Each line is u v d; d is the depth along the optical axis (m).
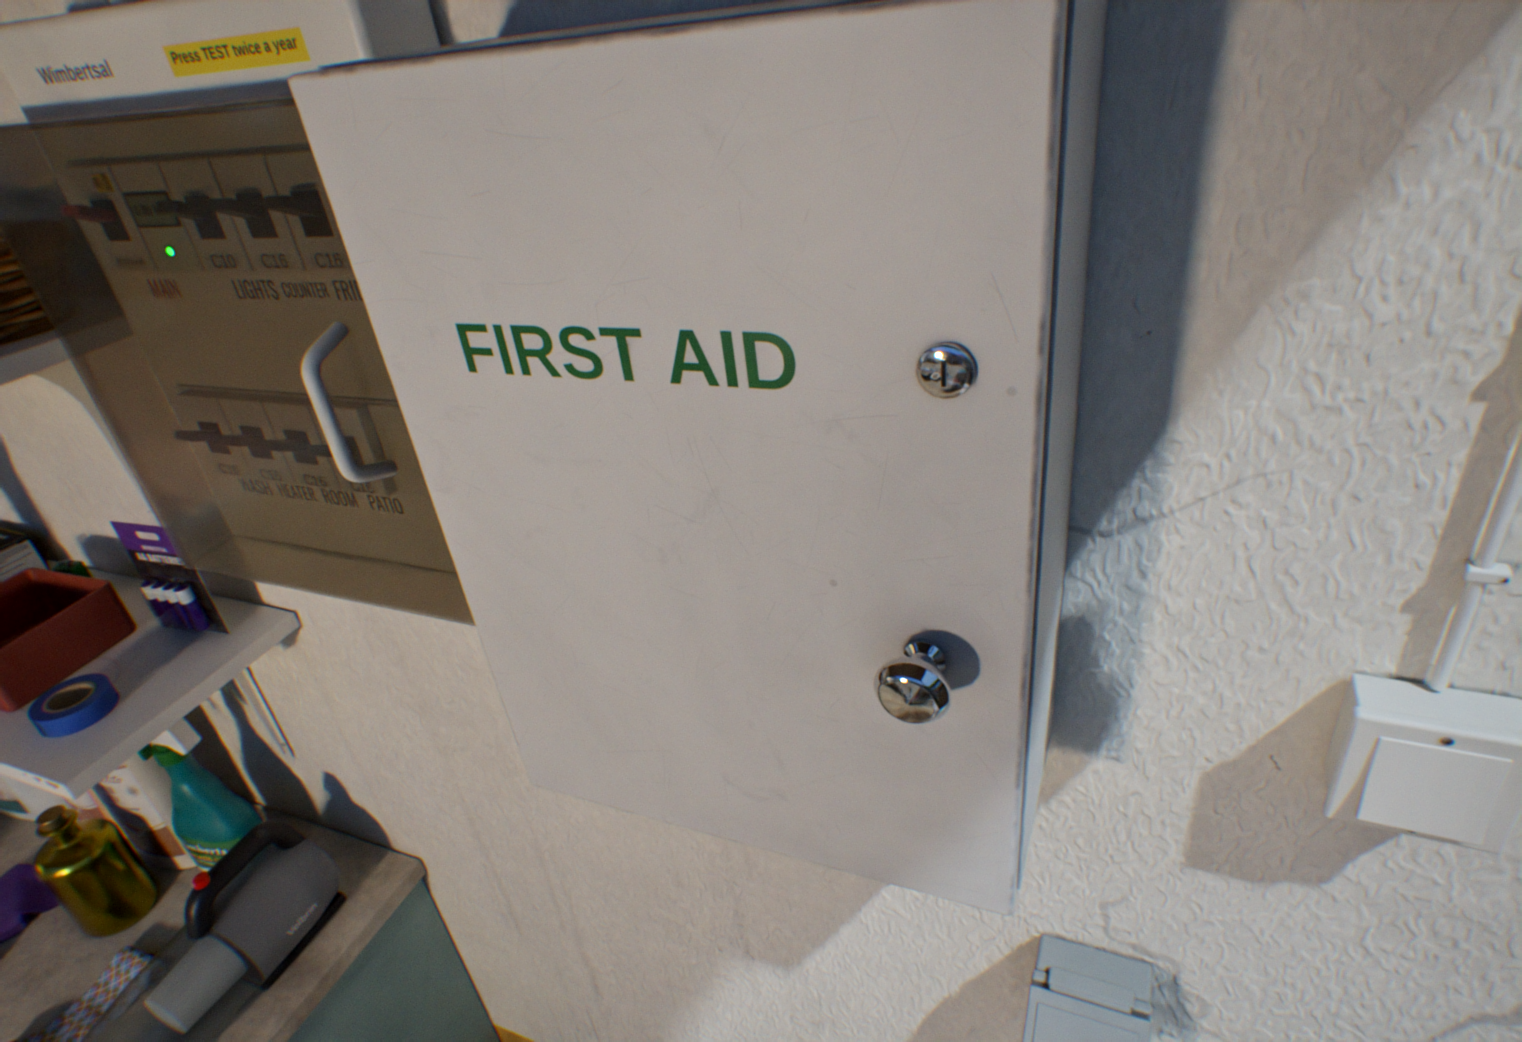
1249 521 0.472
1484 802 0.456
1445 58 0.347
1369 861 0.554
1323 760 0.529
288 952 0.970
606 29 0.350
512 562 0.491
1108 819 0.621
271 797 1.185
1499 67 0.343
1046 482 0.363
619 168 0.342
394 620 0.844
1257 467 0.456
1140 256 0.426
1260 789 0.558
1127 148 0.405
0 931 1.071
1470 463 0.417
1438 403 0.409
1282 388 0.432
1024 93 0.275
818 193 0.317
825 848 0.514
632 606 0.471
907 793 0.462
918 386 0.341
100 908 1.026
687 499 0.417
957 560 0.375
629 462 0.419
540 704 0.552
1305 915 0.596
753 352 0.361
